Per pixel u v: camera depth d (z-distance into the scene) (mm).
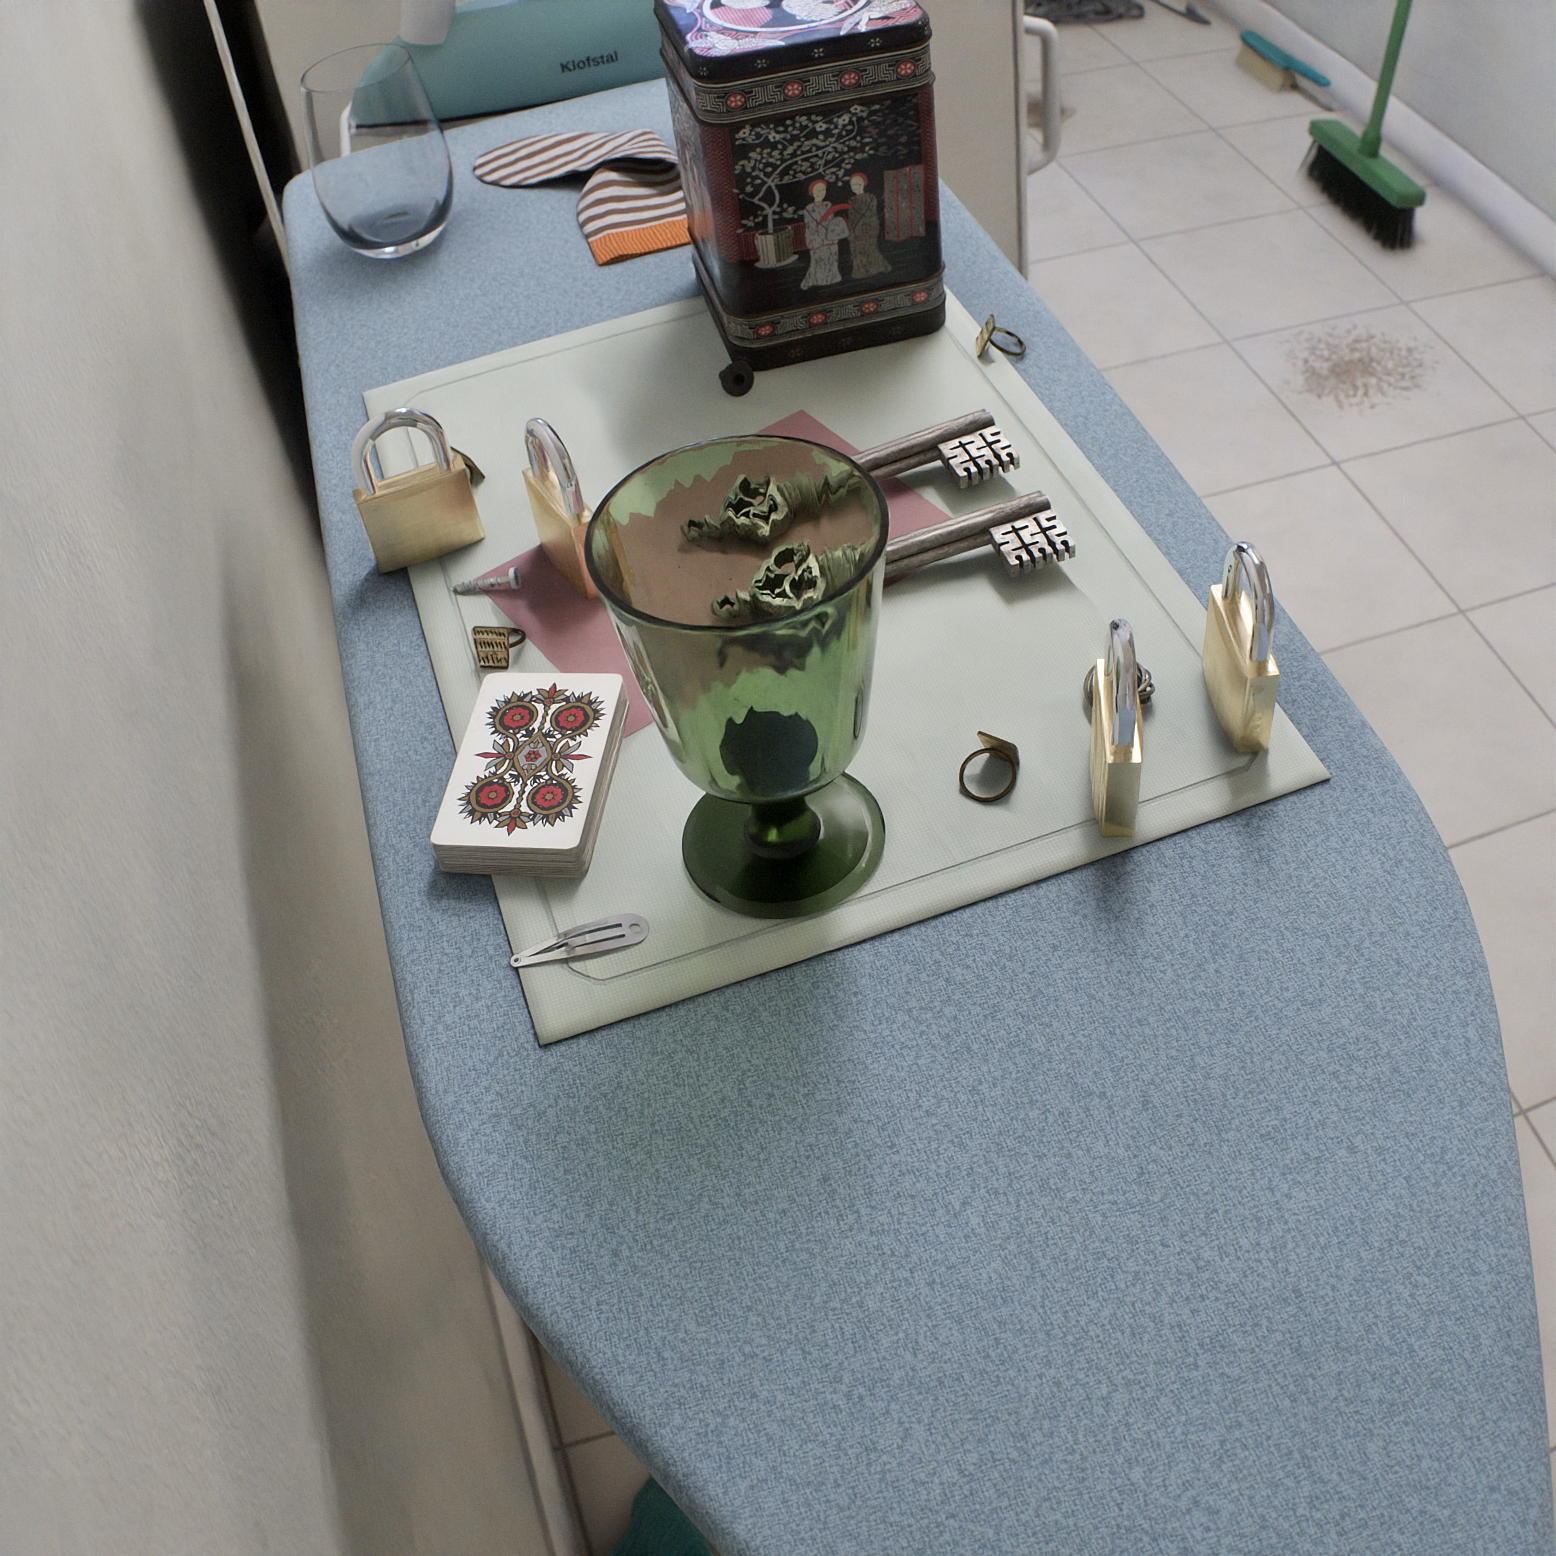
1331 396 2179
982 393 773
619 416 789
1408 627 1874
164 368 1066
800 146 718
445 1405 1002
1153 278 2408
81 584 719
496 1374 1253
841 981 563
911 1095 530
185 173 1380
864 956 569
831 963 568
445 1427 977
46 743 606
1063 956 560
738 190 727
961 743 627
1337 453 2097
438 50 1042
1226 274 2402
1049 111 1684
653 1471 463
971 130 1553
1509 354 2218
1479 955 543
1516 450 2074
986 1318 477
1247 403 2183
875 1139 521
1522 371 2189
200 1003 731
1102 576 681
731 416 780
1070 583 680
